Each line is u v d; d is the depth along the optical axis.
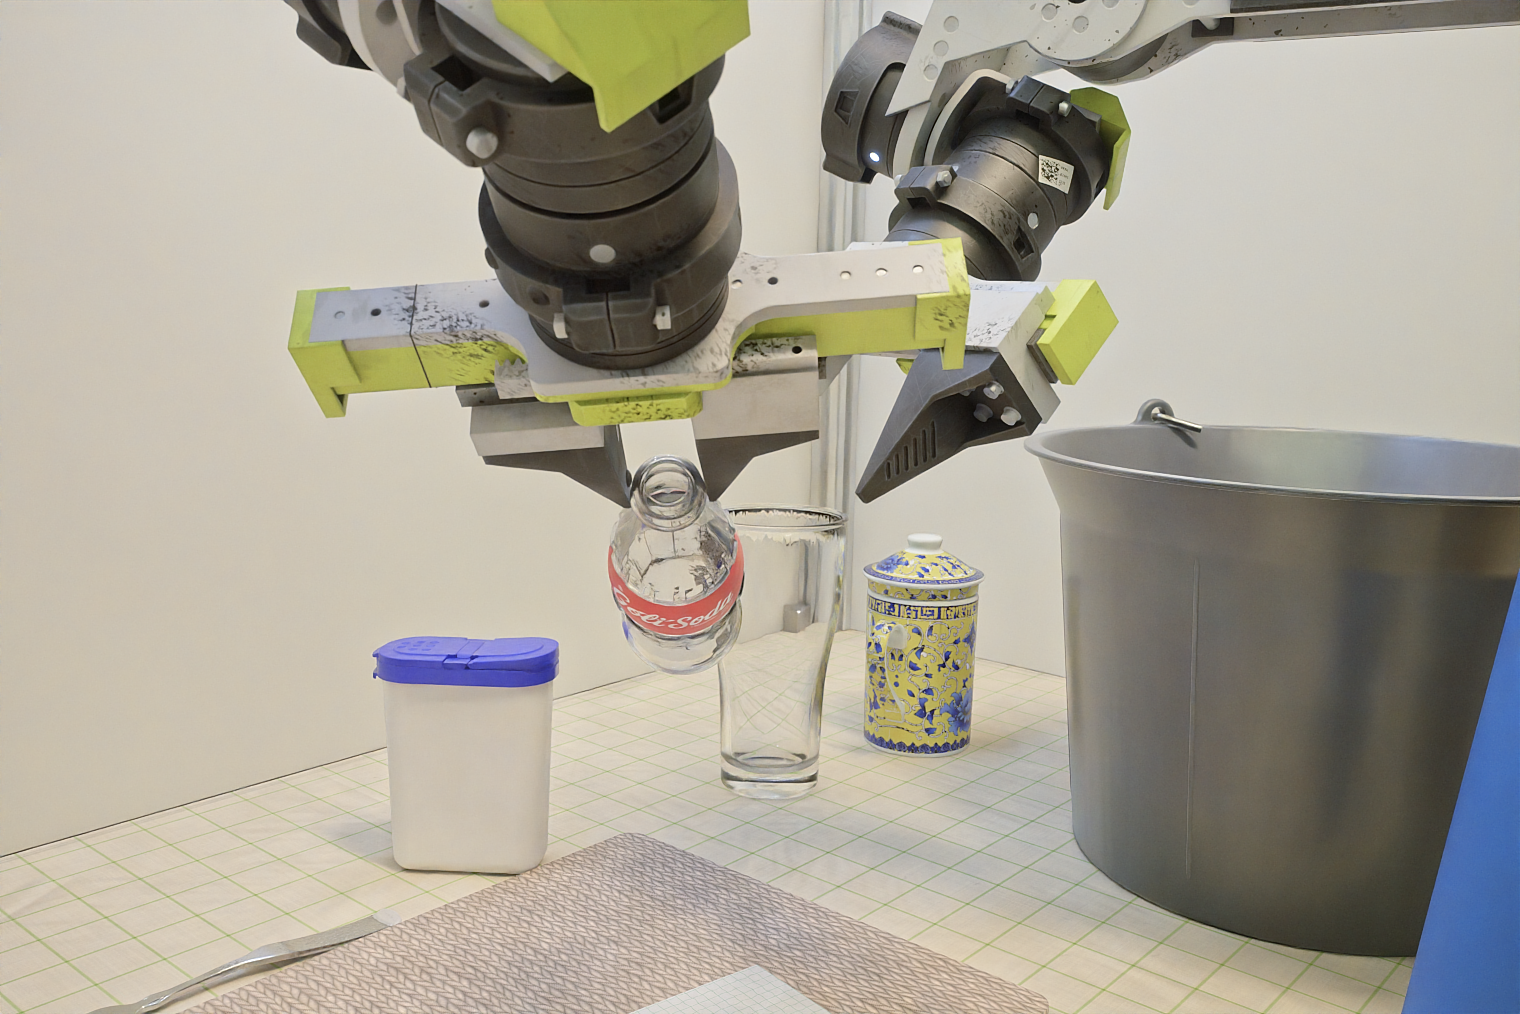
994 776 0.866
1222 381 0.981
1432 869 0.629
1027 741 0.935
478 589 0.937
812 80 1.142
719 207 0.331
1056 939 0.650
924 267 0.366
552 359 0.356
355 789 0.820
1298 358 0.944
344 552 0.852
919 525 1.170
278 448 0.809
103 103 0.710
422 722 0.688
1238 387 0.974
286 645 0.829
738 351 0.368
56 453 0.713
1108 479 0.650
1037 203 0.546
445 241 0.881
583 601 1.014
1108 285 1.031
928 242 0.371
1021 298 0.476
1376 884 0.630
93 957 0.615
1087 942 0.647
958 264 0.366
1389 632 0.600
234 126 0.765
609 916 0.654
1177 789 0.662
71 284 0.709
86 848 0.730
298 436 0.818
